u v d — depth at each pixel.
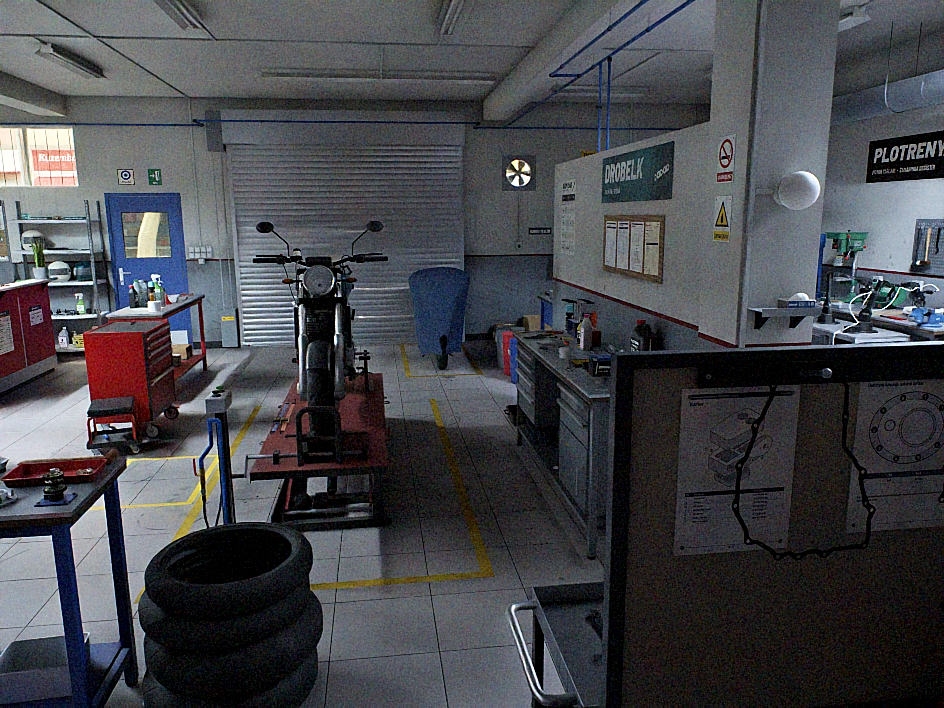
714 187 3.161
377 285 9.907
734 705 1.312
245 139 9.089
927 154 6.295
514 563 3.690
